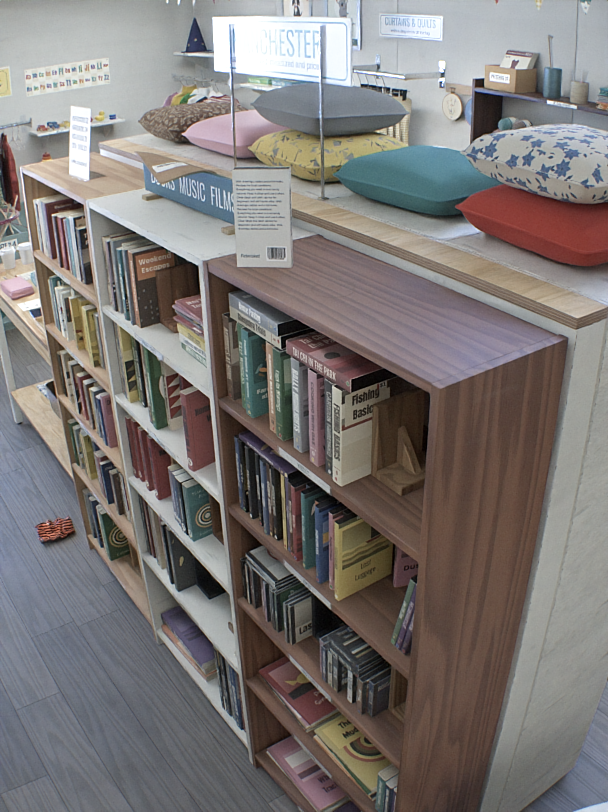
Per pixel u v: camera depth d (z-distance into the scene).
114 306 2.080
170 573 2.397
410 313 1.267
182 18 5.592
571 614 1.619
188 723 2.450
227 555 1.882
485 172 1.428
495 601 1.378
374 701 1.570
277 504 1.627
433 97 3.917
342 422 1.303
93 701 2.519
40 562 3.162
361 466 1.376
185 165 1.750
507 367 1.114
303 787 2.118
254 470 1.683
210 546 2.107
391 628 1.439
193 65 5.820
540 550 1.401
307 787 2.118
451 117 3.817
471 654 1.410
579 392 1.261
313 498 1.517
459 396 1.073
